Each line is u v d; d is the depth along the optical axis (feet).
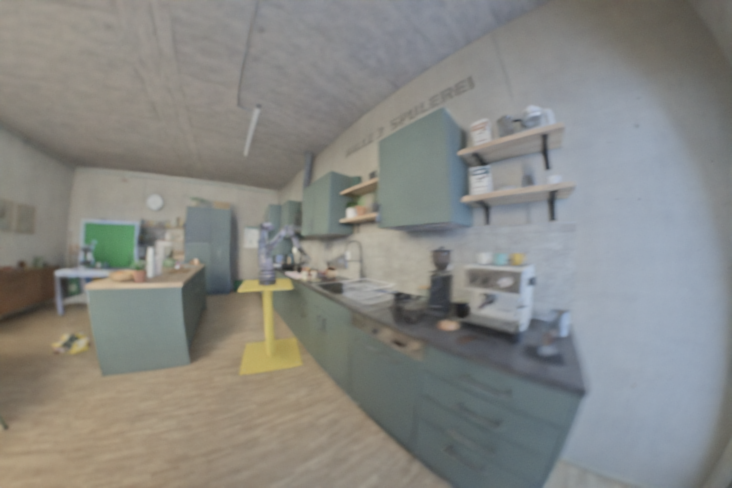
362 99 6.132
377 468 2.397
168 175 11.234
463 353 1.990
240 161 10.683
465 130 3.901
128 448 1.509
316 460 2.493
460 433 1.891
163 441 1.979
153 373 3.626
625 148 1.675
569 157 2.368
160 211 11.000
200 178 12.758
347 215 6.634
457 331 2.574
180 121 5.933
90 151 5.708
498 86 3.197
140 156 7.776
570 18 1.796
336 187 6.796
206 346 5.786
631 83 1.398
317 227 7.314
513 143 2.649
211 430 2.628
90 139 4.895
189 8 2.151
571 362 1.399
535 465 1.143
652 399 1.109
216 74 4.218
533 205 2.896
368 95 5.921
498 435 1.541
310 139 8.852
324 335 4.960
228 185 14.620
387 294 4.940
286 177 14.147
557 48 2.152
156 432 2.085
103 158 6.764
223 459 2.107
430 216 3.428
